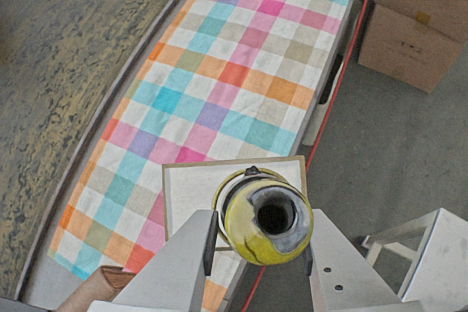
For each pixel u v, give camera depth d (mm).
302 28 514
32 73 551
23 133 512
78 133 498
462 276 493
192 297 91
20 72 558
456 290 487
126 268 428
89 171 475
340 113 1268
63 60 549
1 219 468
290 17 523
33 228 458
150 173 465
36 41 578
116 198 458
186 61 514
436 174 1158
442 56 1022
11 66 568
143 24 551
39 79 544
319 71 488
